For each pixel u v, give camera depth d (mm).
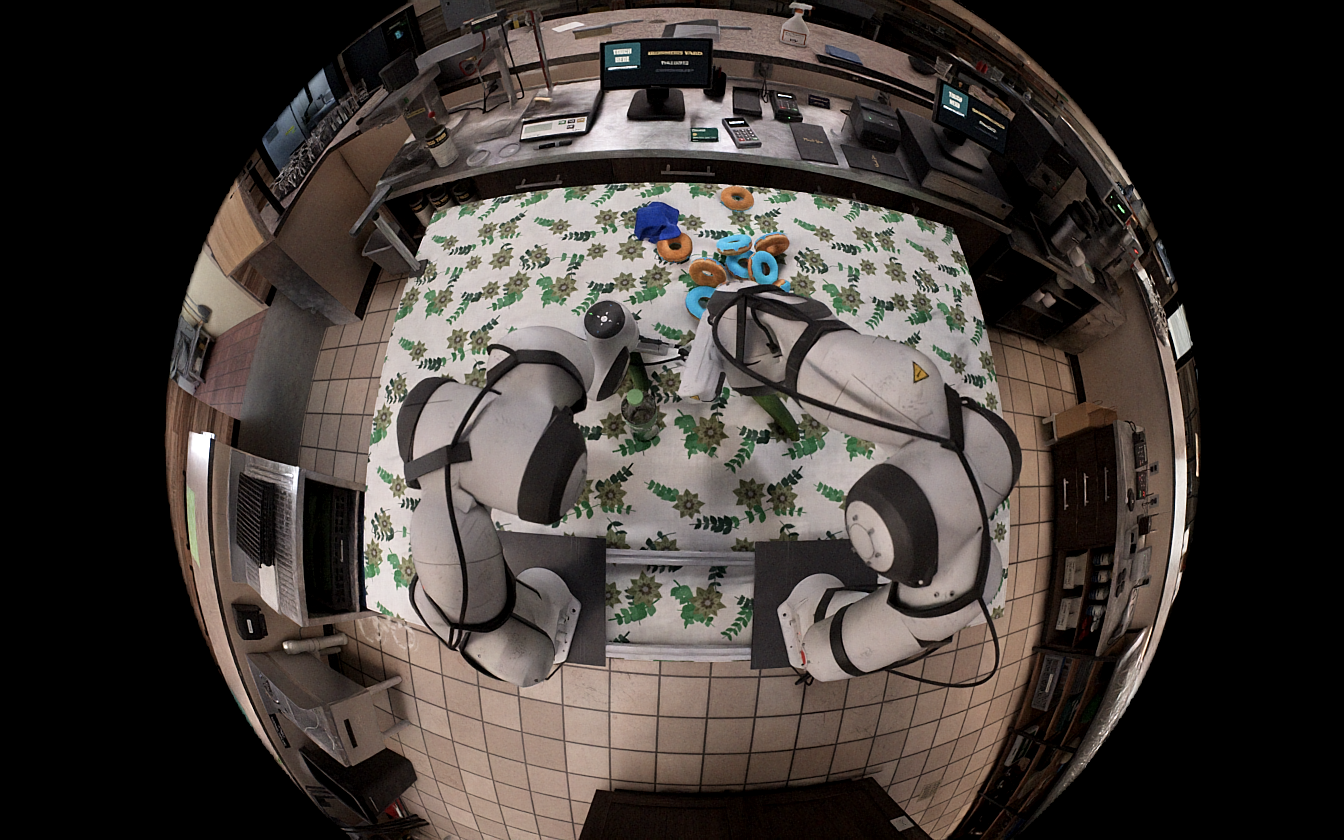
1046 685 1313
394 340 1059
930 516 299
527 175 1213
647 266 1098
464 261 1110
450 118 1155
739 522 968
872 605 492
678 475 989
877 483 329
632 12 1118
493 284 1090
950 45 1646
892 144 1085
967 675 1559
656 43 864
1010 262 1509
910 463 331
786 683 1589
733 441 1005
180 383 1281
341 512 1300
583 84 1104
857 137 1125
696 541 959
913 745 1485
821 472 992
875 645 468
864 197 1236
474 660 518
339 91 1406
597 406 1019
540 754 1492
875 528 321
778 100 1123
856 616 515
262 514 871
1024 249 1151
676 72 967
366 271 1849
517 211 1147
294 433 1782
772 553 919
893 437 369
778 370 657
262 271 1089
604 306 711
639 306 1073
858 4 1593
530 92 1205
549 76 1058
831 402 418
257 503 856
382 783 1007
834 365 411
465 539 366
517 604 630
